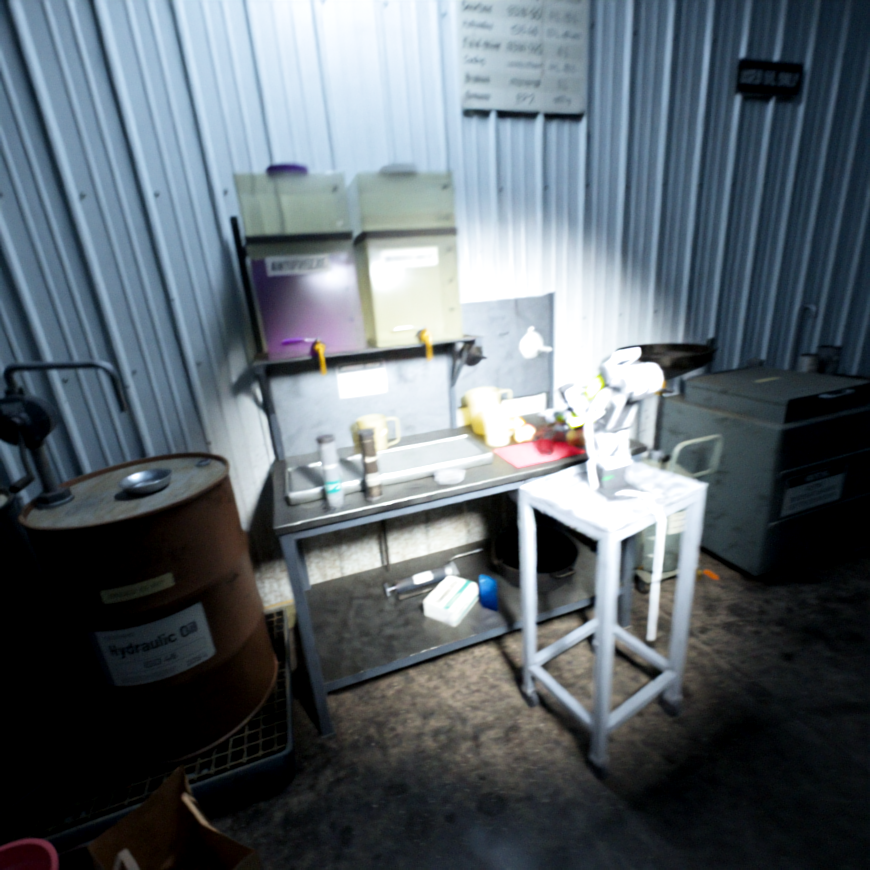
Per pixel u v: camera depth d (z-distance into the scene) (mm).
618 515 1223
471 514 2427
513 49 1835
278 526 1372
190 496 1311
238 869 1001
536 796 1422
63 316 1615
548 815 1369
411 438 2082
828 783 1391
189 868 1293
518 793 1434
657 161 2208
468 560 2258
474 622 1840
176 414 1823
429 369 2070
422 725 1684
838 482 2186
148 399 1776
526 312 2141
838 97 2455
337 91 1697
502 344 2146
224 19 1531
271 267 1447
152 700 1372
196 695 1426
